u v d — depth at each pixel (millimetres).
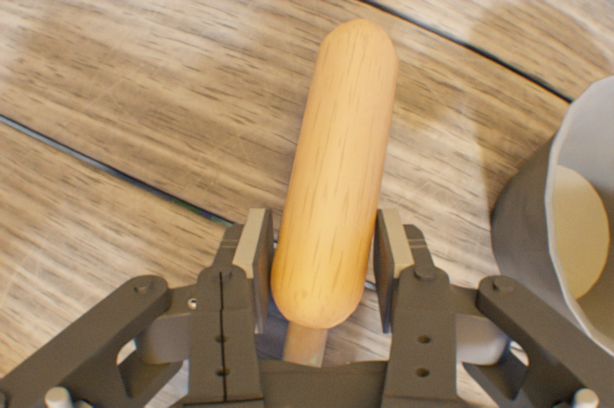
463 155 227
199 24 231
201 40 230
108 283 214
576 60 237
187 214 219
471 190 225
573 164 219
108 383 95
